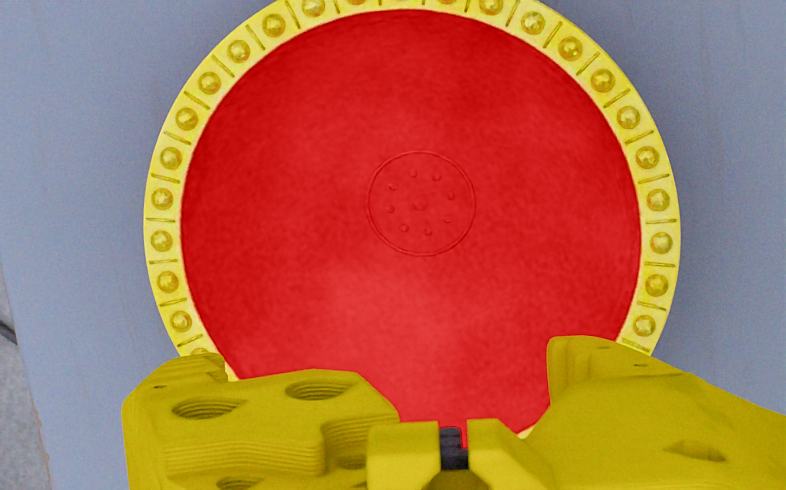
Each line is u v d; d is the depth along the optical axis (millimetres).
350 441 129
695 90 264
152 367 288
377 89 256
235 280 261
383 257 269
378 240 268
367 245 268
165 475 125
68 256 284
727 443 123
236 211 259
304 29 241
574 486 113
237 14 269
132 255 283
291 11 240
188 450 125
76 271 285
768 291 272
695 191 268
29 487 1150
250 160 257
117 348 288
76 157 279
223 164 254
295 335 265
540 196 259
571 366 197
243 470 126
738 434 128
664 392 130
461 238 266
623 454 118
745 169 266
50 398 292
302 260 266
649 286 245
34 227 283
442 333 267
